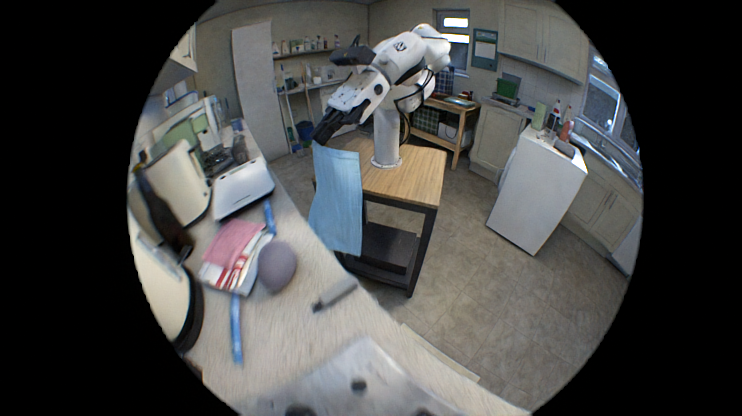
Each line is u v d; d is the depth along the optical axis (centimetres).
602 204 94.6
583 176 70.1
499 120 158.5
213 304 18.6
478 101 212.5
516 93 151.0
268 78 172.5
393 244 109.6
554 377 43.6
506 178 118.0
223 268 22.7
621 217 75.0
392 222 156.4
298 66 232.4
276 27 166.9
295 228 32.4
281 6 146.4
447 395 12.7
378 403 12.1
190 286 17.1
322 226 44.5
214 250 25.0
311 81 263.1
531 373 54.4
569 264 109.3
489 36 148.2
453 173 213.1
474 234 145.1
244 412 6.8
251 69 149.9
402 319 97.2
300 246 29.5
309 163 230.2
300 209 166.8
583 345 49.8
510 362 65.8
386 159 70.8
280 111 216.0
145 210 17.2
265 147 217.9
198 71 120.9
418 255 75.9
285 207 36.6
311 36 213.5
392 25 231.1
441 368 15.7
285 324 19.3
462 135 190.6
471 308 99.1
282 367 14.6
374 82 29.9
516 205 119.5
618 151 78.1
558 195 89.5
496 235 143.1
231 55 146.9
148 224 18.5
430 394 12.8
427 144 271.2
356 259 110.6
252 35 123.1
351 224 41.8
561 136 95.9
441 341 85.1
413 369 15.9
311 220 46.8
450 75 196.4
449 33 191.3
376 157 72.4
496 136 169.4
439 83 204.2
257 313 19.7
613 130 85.8
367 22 254.9
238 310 19.1
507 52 128.0
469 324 91.1
